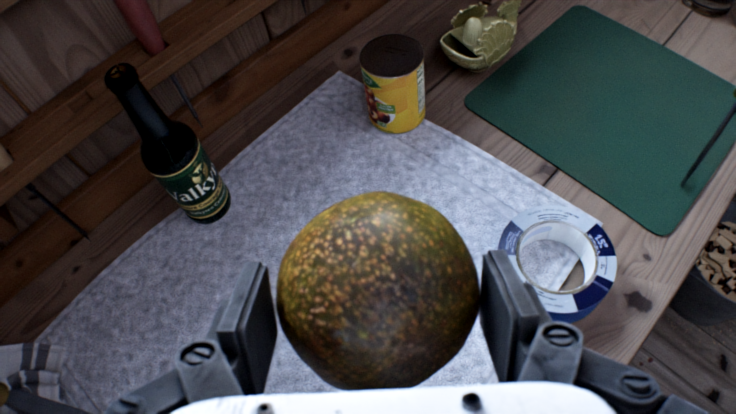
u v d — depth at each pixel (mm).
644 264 512
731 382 1199
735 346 1246
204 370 119
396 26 760
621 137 599
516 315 132
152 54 514
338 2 714
